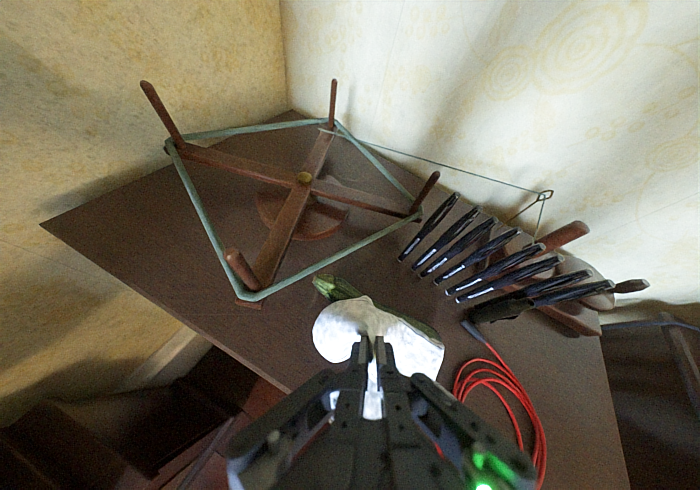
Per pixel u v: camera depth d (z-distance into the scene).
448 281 0.307
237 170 0.267
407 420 0.086
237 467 0.077
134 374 0.518
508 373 0.251
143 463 0.320
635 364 0.400
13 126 0.202
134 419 0.413
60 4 0.190
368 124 0.440
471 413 0.093
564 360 0.282
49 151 0.228
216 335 0.206
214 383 0.722
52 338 0.326
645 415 0.356
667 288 0.394
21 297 0.270
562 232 0.266
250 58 0.364
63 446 0.301
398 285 0.284
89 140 0.250
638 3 0.211
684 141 0.260
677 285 0.382
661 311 0.432
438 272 0.312
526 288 0.218
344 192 0.287
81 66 0.217
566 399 0.254
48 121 0.218
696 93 0.232
